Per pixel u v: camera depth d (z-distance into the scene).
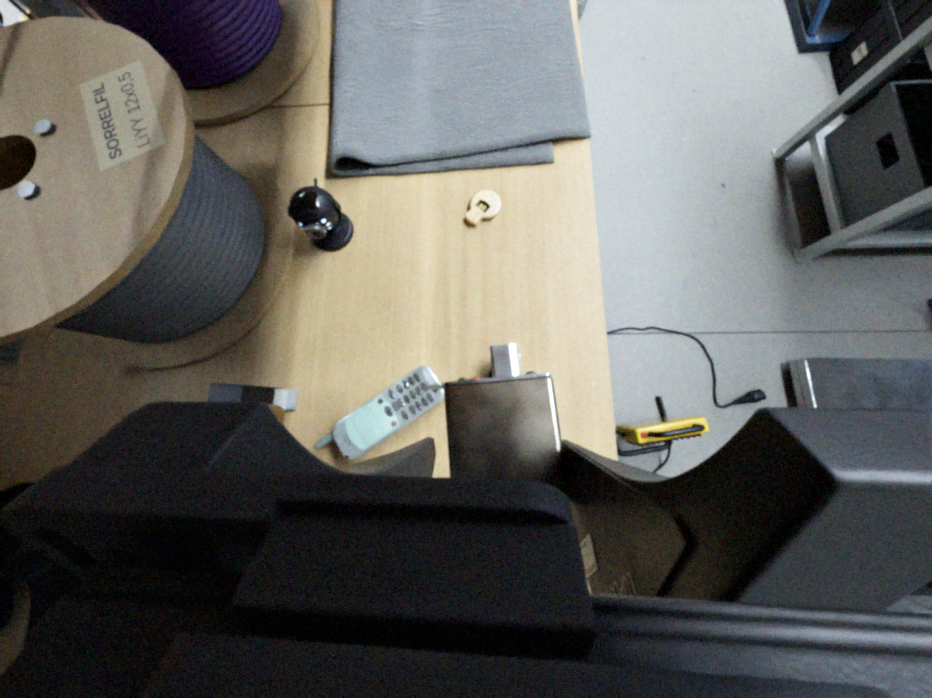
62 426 0.414
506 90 0.471
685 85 1.378
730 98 1.353
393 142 0.461
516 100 0.466
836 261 1.192
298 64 0.498
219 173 0.369
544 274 0.422
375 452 0.388
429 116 0.468
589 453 0.113
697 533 0.054
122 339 0.391
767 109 1.334
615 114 1.367
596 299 0.412
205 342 0.415
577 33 0.498
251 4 0.452
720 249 1.224
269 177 0.460
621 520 0.082
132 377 0.423
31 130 0.293
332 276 0.437
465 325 0.414
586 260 0.423
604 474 0.092
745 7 1.443
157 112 0.290
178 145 0.282
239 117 0.494
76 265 0.263
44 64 0.309
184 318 0.381
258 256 0.423
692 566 0.056
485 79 0.478
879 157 1.003
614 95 1.386
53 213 0.274
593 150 1.337
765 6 1.439
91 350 0.434
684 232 1.245
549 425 0.130
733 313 1.173
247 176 0.462
